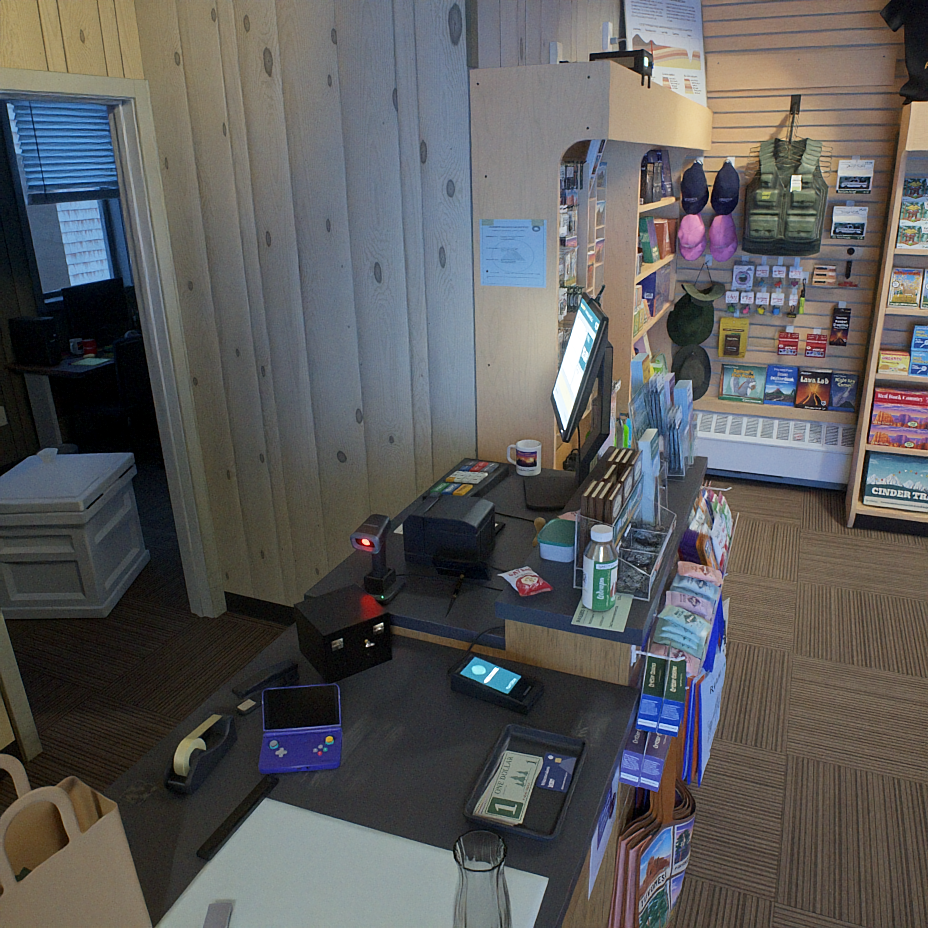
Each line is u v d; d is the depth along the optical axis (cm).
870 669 289.0
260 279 274.2
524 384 248.9
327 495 295.7
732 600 338.6
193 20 249.6
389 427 274.0
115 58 252.2
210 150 264.0
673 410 216.5
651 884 176.7
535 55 271.0
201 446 313.1
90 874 92.1
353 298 262.1
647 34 378.9
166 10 252.2
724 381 457.7
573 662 157.6
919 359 373.9
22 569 329.5
